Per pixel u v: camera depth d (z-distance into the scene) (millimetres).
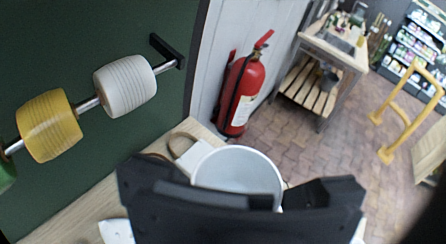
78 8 175
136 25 293
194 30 461
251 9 794
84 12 187
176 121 576
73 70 197
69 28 171
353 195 86
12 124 84
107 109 194
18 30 90
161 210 51
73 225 158
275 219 59
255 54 776
